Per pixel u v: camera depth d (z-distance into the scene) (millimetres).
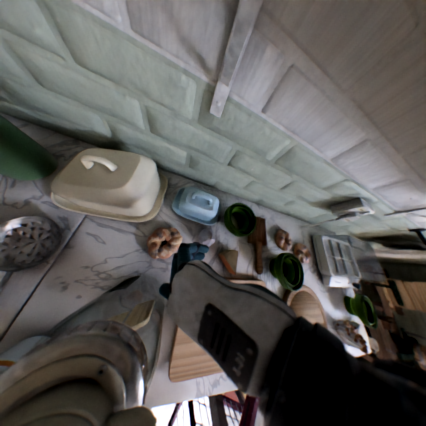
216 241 362
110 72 174
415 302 971
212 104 190
